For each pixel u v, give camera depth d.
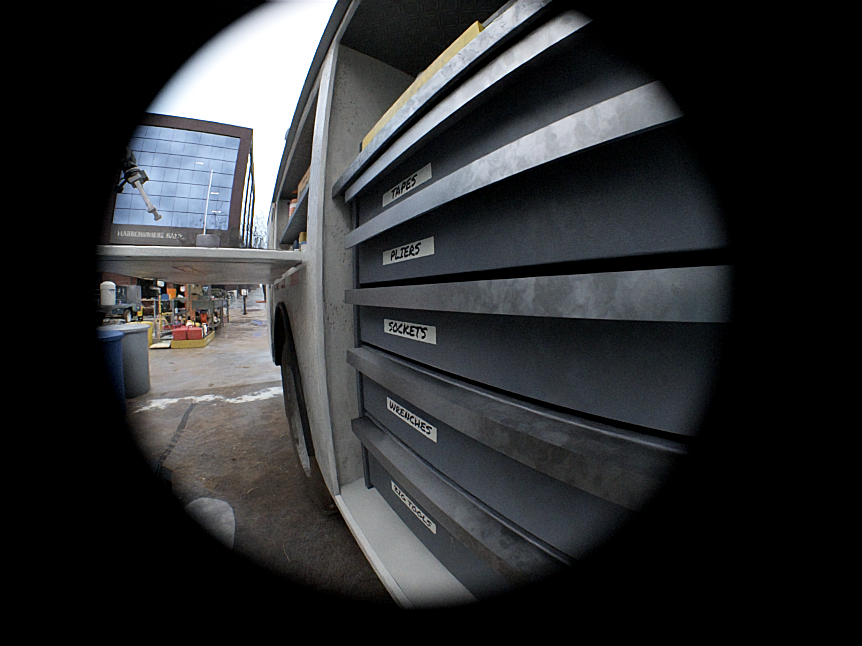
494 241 0.206
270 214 1.590
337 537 0.709
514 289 0.156
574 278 0.123
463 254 0.236
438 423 0.267
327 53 0.484
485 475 0.207
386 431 0.376
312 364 0.469
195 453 1.059
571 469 0.116
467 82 0.180
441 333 0.263
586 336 0.143
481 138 0.211
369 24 0.420
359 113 0.501
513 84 0.177
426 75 0.242
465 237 0.233
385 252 0.363
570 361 0.152
